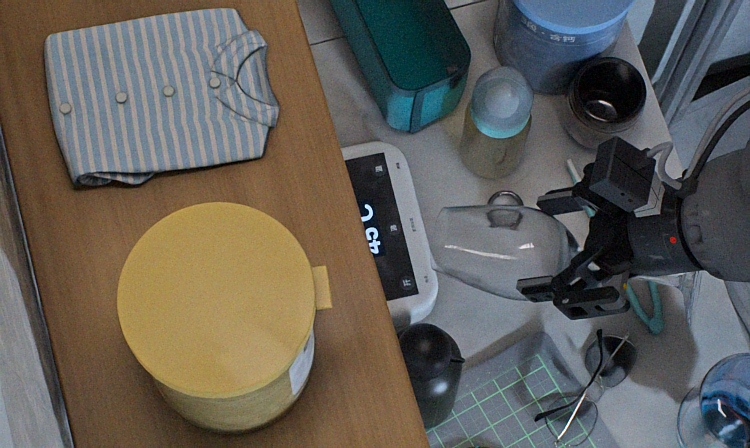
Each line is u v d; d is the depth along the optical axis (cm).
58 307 97.2
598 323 156.4
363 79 164.2
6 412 74.9
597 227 129.5
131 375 95.9
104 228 98.8
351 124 162.7
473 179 161.0
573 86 154.9
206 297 84.2
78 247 98.4
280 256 84.9
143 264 84.7
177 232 85.3
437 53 164.0
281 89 101.9
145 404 95.4
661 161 117.9
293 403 94.4
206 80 101.2
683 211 121.8
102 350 96.4
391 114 156.8
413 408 95.5
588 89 162.1
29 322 92.1
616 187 118.9
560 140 162.4
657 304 156.0
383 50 165.0
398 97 152.9
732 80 257.6
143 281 84.4
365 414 95.3
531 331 156.0
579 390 153.9
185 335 83.5
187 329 83.6
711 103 240.0
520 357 154.9
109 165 97.6
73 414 95.1
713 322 156.6
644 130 162.9
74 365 96.1
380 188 155.1
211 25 102.2
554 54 154.4
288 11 103.6
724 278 121.1
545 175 161.2
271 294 84.3
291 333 83.6
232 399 85.7
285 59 102.6
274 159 100.4
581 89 161.6
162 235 85.2
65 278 97.8
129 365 96.1
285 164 100.3
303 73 102.3
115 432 94.8
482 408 153.2
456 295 157.1
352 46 160.7
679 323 156.5
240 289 84.3
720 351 155.7
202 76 101.3
